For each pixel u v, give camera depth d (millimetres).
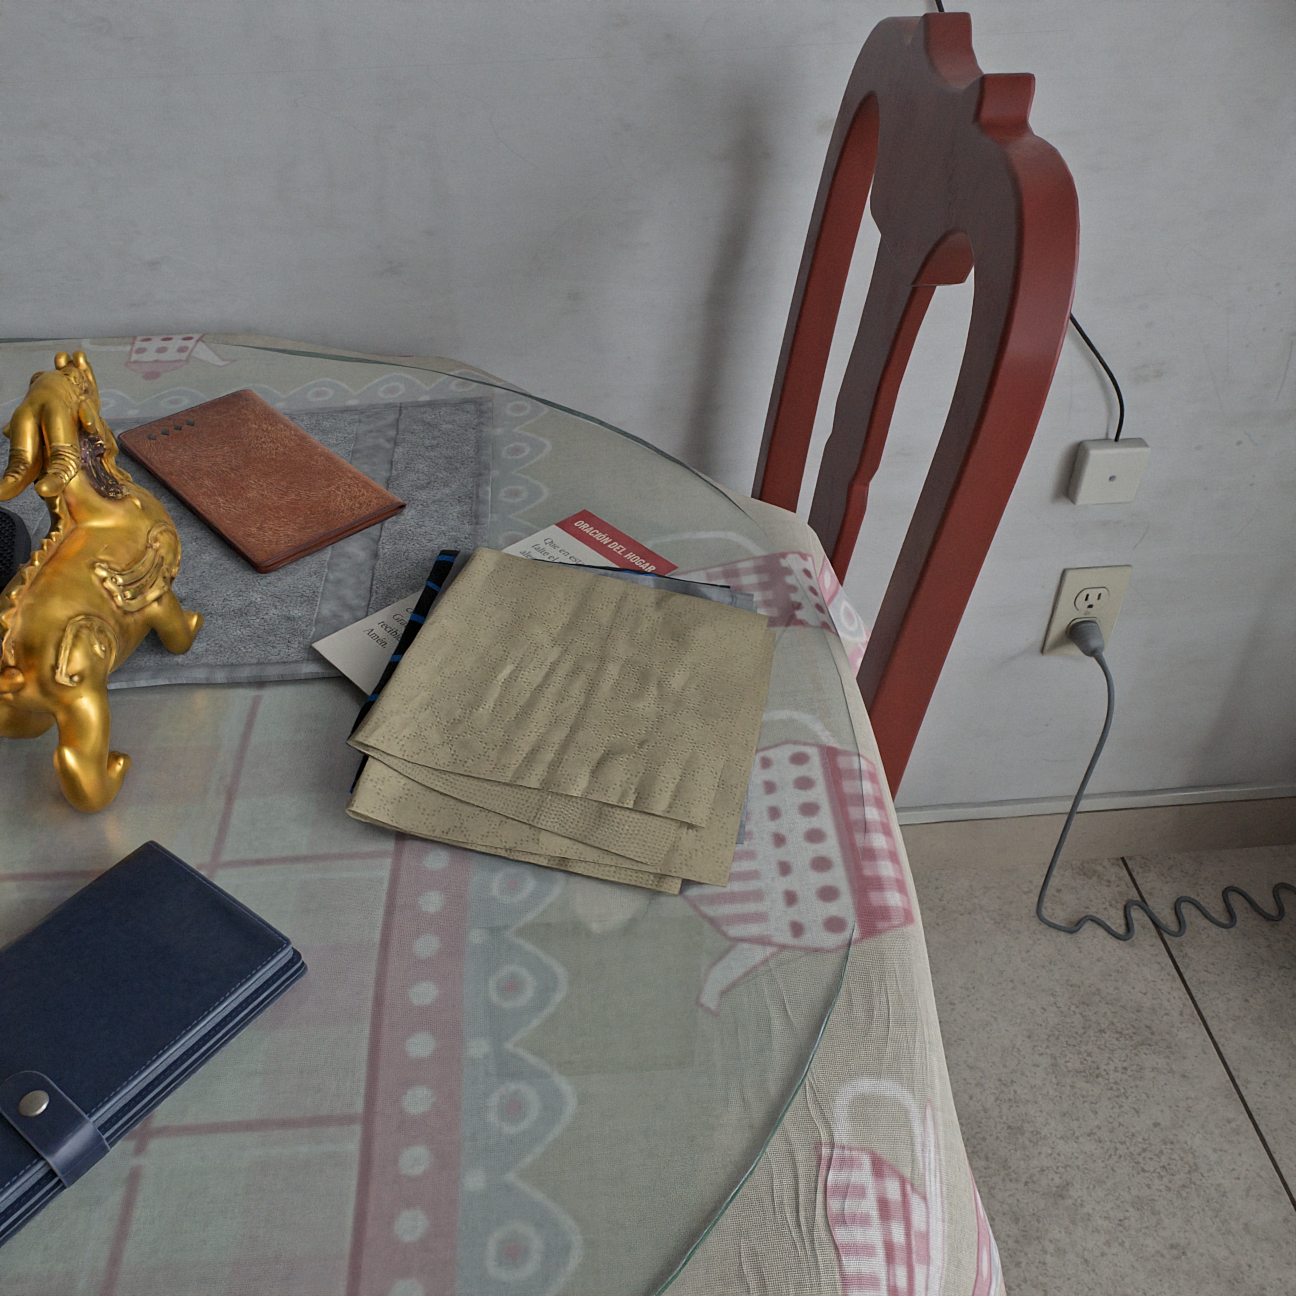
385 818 500
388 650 583
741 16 805
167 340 867
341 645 585
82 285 888
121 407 800
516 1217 384
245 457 714
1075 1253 1096
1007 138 524
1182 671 1263
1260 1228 1112
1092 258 943
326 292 908
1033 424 505
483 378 825
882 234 667
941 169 581
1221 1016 1284
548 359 961
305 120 825
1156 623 1213
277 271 894
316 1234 380
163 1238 380
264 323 920
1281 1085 1222
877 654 611
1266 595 1201
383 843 505
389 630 595
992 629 1199
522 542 658
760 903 478
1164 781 1381
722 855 489
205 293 900
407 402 784
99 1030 410
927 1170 406
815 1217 381
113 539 545
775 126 855
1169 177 905
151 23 778
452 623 572
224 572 640
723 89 835
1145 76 854
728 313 948
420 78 814
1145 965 1335
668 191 879
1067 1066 1240
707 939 466
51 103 804
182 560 649
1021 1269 1085
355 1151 401
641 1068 424
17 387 822
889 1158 402
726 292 936
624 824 496
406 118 830
